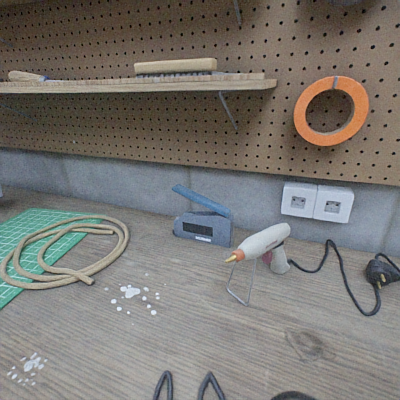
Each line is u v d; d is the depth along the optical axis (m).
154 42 0.560
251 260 0.583
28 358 0.391
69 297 0.497
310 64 0.466
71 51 0.652
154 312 0.457
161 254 0.613
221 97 0.439
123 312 0.460
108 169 0.833
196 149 0.629
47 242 0.648
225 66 0.524
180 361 0.377
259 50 0.488
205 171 0.695
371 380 0.349
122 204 0.875
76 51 0.647
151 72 0.469
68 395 0.343
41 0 0.622
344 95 0.466
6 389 0.355
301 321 0.432
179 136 0.632
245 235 0.677
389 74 0.431
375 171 0.497
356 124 0.425
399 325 0.423
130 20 0.561
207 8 0.494
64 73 0.689
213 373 0.360
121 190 0.849
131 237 0.685
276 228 0.478
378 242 0.593
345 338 0.403
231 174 0.668
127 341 0.408
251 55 0.497
